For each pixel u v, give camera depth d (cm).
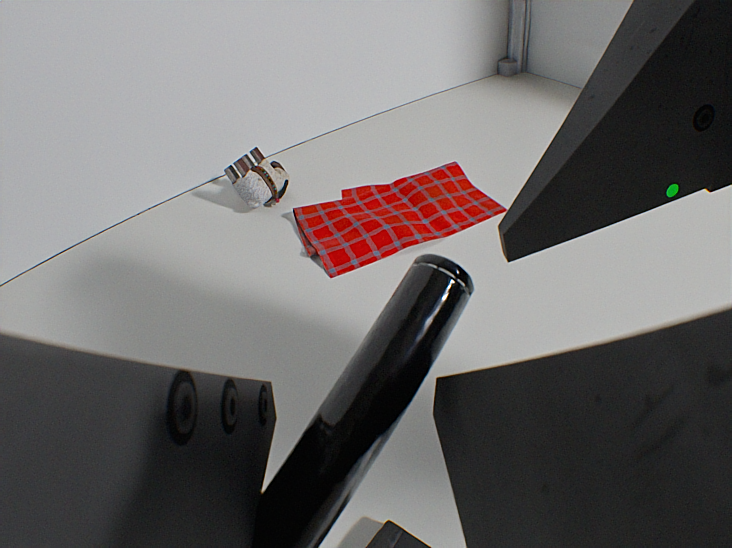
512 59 75.2
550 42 69.1
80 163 41.9
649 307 31.0
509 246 12.1
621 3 54.7
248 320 34.4
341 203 45.3
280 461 25.1
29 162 38.1
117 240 45.5
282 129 56.1
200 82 46.1
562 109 61.7
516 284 34.6
